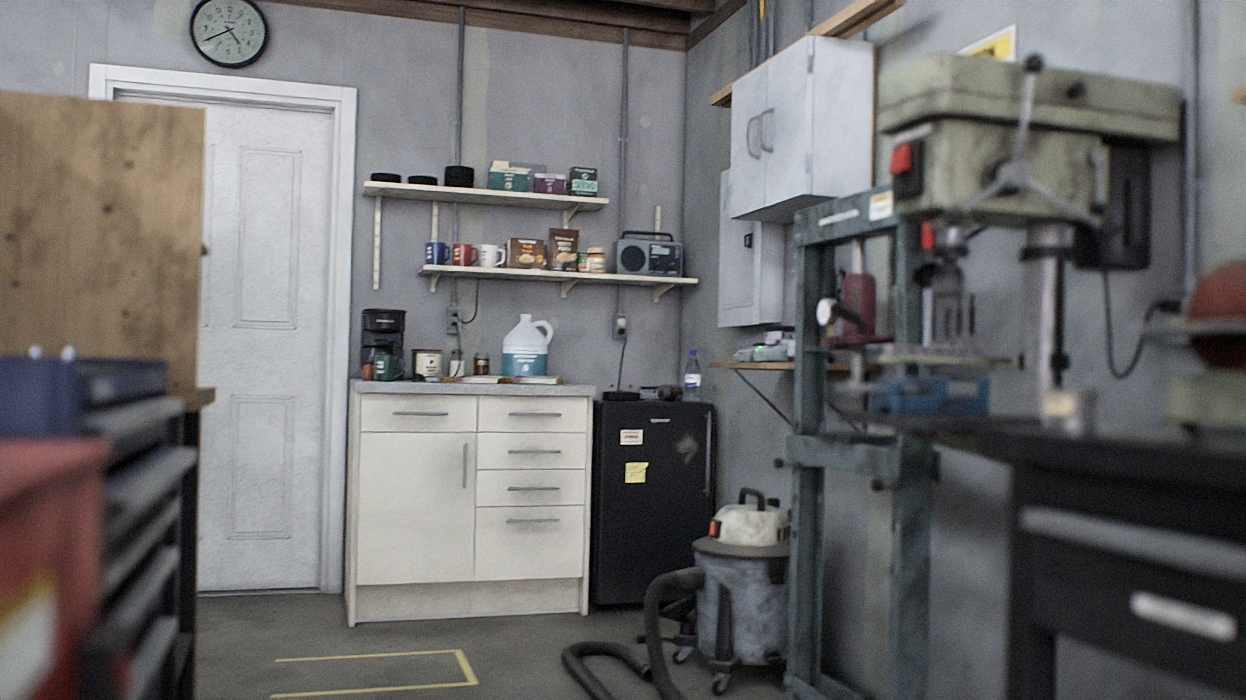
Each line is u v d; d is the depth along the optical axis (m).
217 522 4.066
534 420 3.817
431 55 4.267
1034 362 1.884
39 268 1.969
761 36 3.728
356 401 3.620
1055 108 1.793
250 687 2.900
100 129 2.004
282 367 4.148
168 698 2.038
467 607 3.799
